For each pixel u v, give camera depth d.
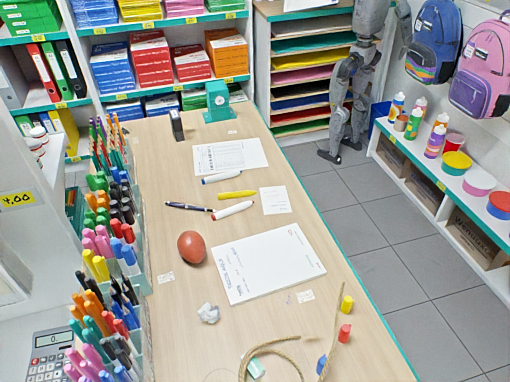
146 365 0.570
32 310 0.931
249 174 0.989
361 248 1.912
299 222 0.852
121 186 0.821
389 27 2.239
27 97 2.178
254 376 0.587
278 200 0.910
